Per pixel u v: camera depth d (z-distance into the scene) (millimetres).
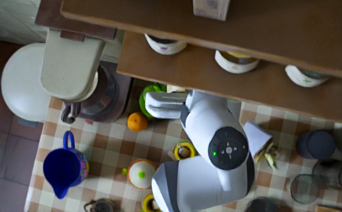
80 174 1056
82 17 412
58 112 1176
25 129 1951
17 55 1551
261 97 691
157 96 917
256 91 692
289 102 687
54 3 871
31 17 1381
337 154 1123
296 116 1140
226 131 718
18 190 1923
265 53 395
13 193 1923
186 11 403
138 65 707
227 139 716
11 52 1993
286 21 397
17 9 1314
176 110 882
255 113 1146
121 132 1161
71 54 875
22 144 1944
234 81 696
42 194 1155
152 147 1152
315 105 684
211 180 770
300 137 1104
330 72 399
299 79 644
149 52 708
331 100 684
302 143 1055
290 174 1125
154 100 895
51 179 1057
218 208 1126
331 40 393
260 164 1132
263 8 399
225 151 719
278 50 395
